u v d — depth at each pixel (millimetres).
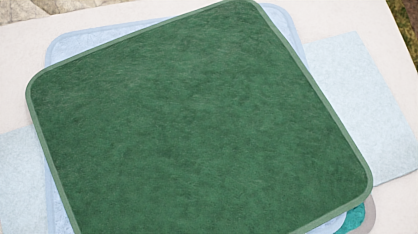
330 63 419
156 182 365
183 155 374
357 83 411
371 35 437
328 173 367
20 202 365
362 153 383
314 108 391
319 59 421
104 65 412
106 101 394
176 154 374
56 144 378
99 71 410
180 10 448
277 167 370
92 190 362
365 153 383
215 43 420
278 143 378
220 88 399
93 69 411
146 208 356
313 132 382
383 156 382
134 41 423
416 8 1384
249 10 438
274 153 374
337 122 386
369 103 403
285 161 372
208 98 395
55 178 365
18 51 430
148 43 422
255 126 384
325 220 353
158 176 367
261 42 419
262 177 366
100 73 409
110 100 394
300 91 398
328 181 364
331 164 370
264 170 369
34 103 396
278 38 421
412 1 1395
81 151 375
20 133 391
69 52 424
